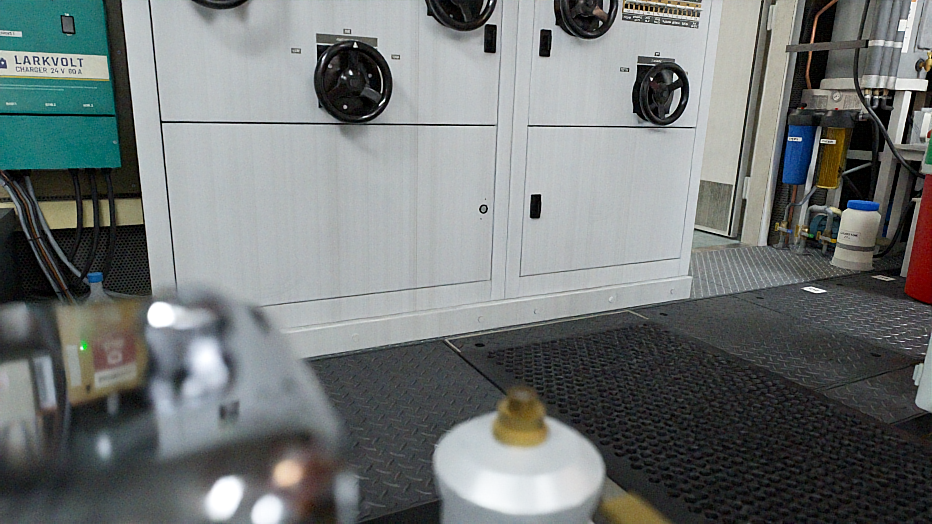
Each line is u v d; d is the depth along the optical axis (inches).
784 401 51.16
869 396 53.63
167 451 5.65
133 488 5.24
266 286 55.31
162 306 7.39
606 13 62.25
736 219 115.51
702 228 121.87
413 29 55.64
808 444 44.79
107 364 7.39
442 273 63.11
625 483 39.77
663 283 76.71
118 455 5.56
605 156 68.85
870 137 118.51
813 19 103.67
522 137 63.46
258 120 51.62
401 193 58.97
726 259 100.62
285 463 5.94
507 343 63.02
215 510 5.33
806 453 43.48
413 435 45.23
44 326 8.52
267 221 53.96
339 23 52.65
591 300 72.05
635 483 39.63
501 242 65.42
